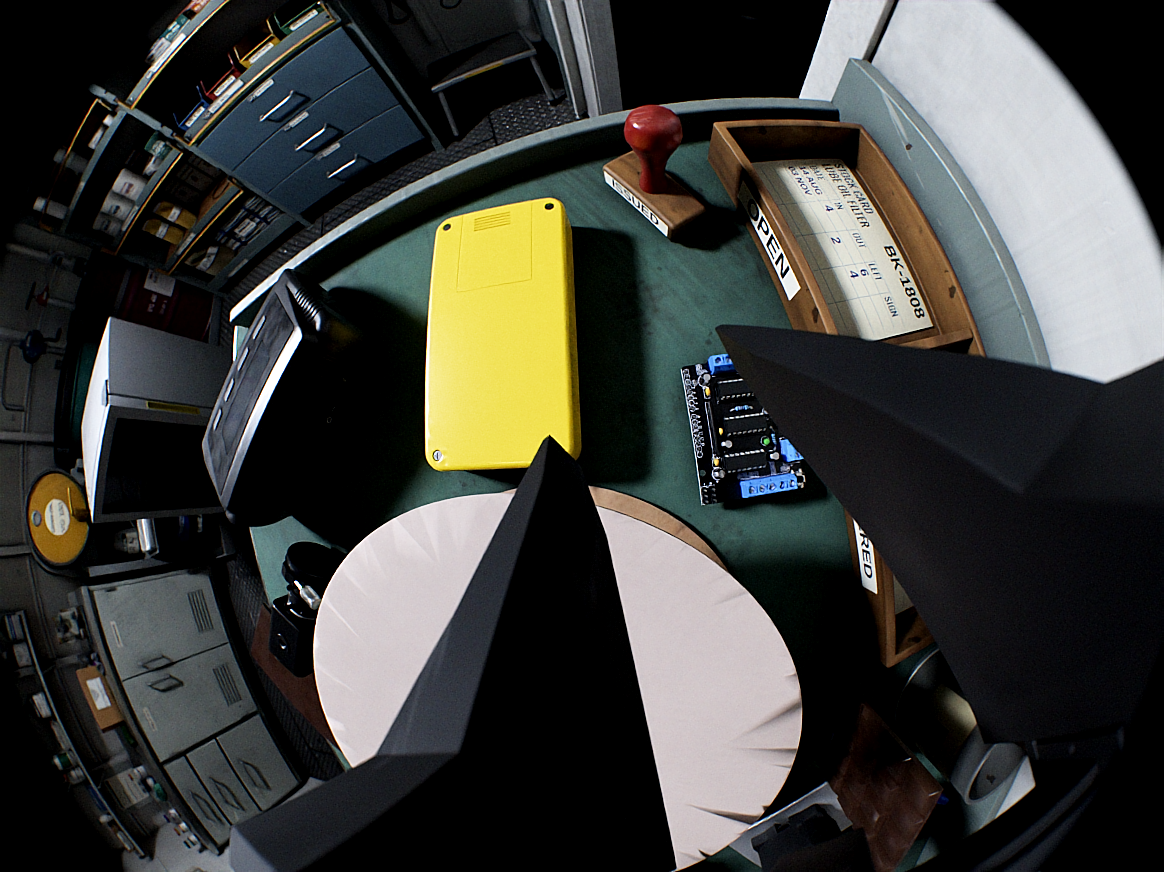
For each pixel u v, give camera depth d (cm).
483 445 17.5
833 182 17.0
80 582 64.1
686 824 10.6
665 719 11.1
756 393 6.3
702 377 17.1
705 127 18.4
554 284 17.1
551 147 18.8
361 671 12.7
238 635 134.6
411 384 21.2
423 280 21.3
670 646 11.1
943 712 11.7
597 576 6.2
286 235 136.8
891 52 8.3
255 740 109.6
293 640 18.2
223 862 41.3
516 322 17.3
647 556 11.2
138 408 54.4
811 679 17.5
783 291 17.5
